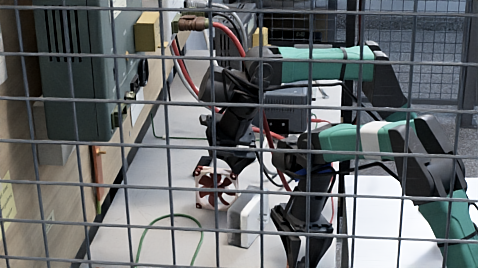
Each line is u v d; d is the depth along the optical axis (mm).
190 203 1972
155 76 2338
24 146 1380
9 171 1320
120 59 1384
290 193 951
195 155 2189
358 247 1863
